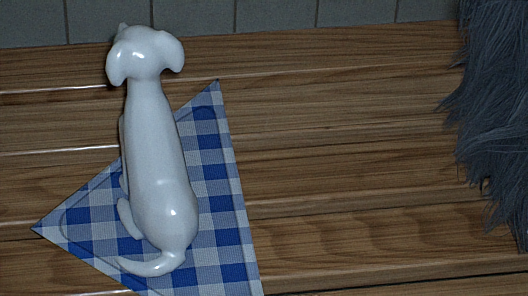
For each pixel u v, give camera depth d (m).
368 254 0.867
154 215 0.827
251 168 0.927
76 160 0.944
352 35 1.052
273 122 0.966
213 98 0.983
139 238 0.859
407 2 1.549
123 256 0.856
